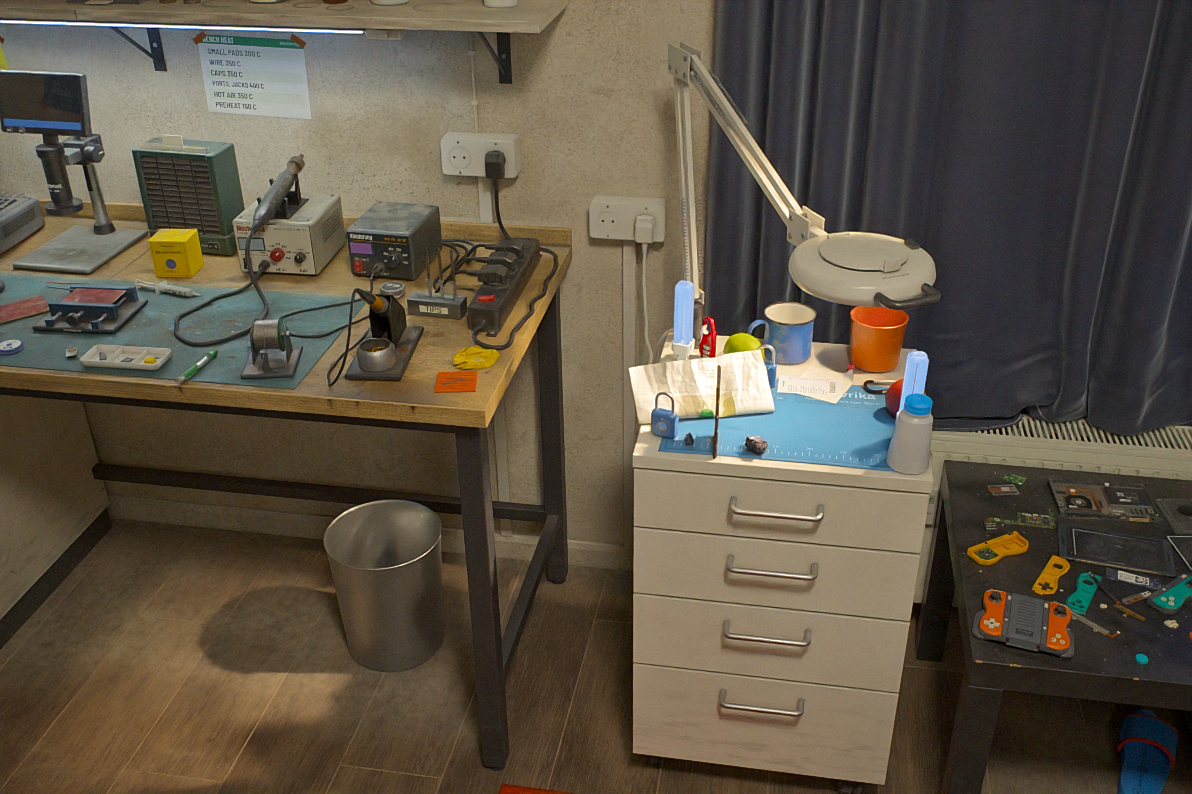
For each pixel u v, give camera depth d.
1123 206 2.002
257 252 2.098
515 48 2.089
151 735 2.194
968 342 2.088
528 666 2.346
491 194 2.227
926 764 2.113
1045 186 1.983
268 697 2.278
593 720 2.216
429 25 1.863
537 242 2.139
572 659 2.362
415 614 2.276
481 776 2.099
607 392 2.408
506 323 1.939
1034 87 1.871
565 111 2.130
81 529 2.634
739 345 1.916
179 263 2.104
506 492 2.564
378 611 2.243
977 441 2.144
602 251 2.254
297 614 2.493
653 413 1.754
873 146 1.945
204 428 2.642
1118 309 2.049
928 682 2.295
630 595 2.536
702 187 2.155
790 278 2.166
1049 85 1.886
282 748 2.163
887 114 1.895
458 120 2.175
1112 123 1.861
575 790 2.069
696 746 2.000
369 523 2.389
